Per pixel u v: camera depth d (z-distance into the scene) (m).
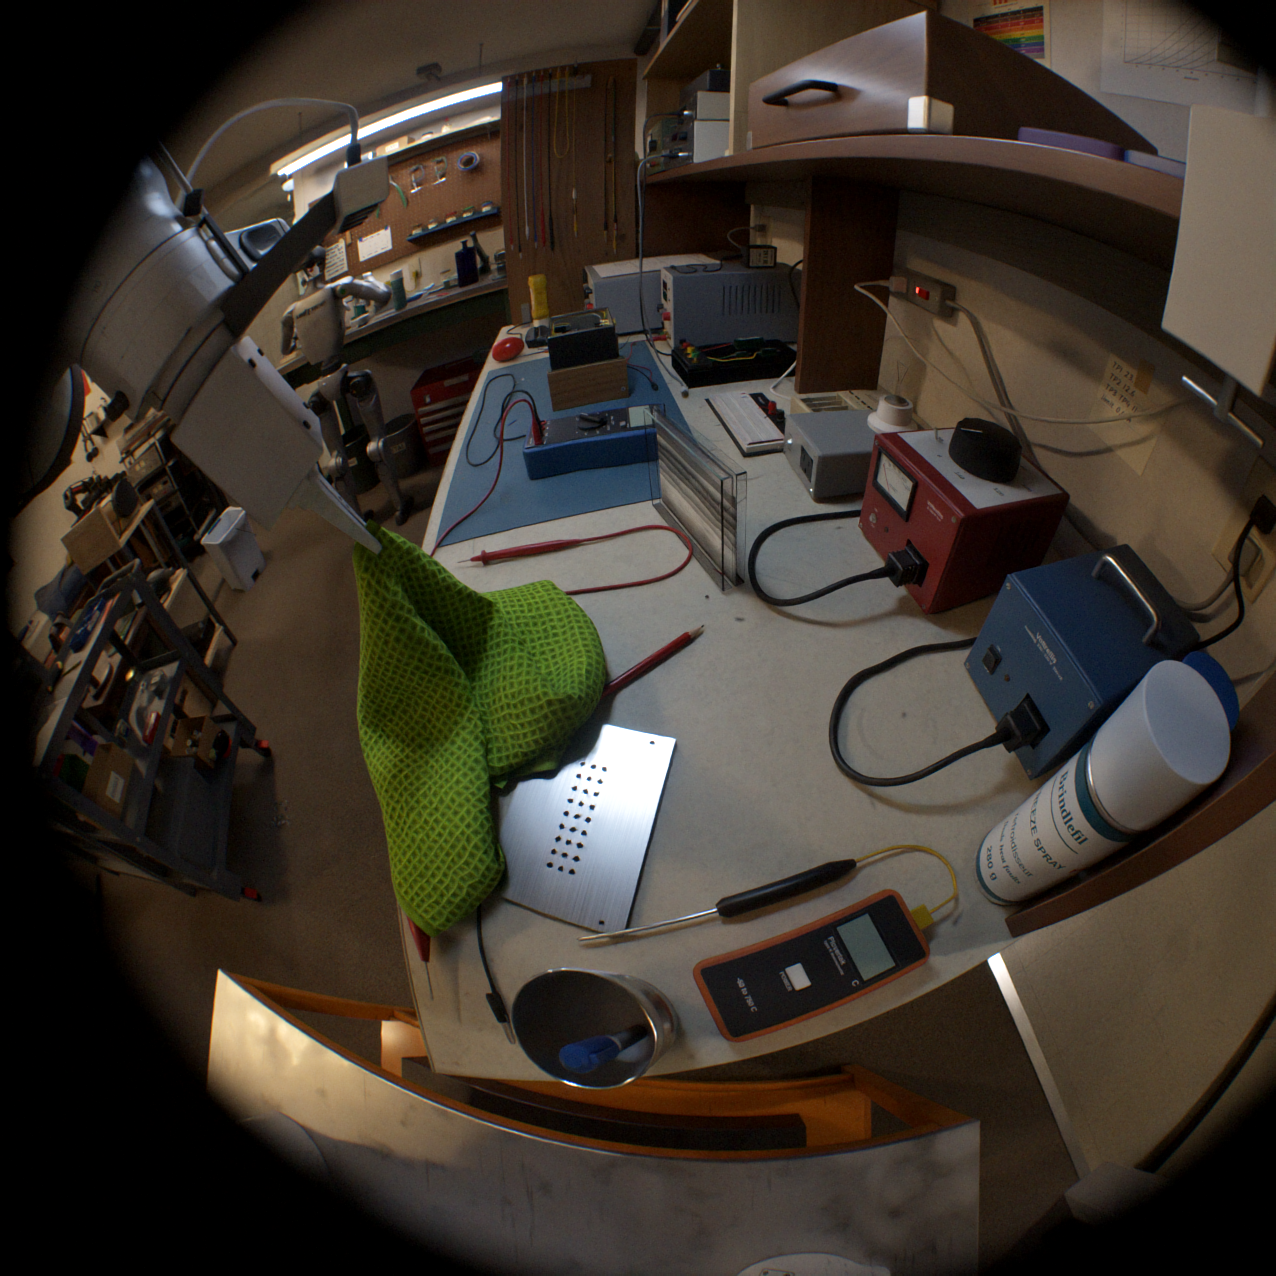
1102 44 0.129
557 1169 0.172
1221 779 0.125
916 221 0.539
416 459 2.076
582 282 1.124
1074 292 0.355
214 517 1.756
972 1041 0.632
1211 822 0.106
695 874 0.284
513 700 0.314
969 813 0.310
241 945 0.499
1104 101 0.185
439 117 1.145
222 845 0.582
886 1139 0.228
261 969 0.482
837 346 0.715
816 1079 0.538
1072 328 0.405
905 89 0.162
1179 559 0.349
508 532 0.513
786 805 0.320
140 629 0.645
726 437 0.653
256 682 1.171
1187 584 0.342
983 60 0.127
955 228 0.477
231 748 0.784
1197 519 0.317
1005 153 0.127
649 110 0.796
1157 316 0.269
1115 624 0.289
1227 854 0.787
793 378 0.808
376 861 0.869
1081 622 0.291
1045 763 0.298
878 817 0.312
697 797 0.323
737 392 0.732
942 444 0.434
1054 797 0.206
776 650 0.414
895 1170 0.182
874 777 0.334
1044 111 0.152
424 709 0.305
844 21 0.279
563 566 0.477
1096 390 0.406
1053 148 0.103
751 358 0.776
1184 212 0.066
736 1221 0.141
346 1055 0.205
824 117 0.247
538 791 0.313
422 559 0.284
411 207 1.452
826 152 0.249
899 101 0.173
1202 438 0.288
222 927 0.501
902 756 0.346
